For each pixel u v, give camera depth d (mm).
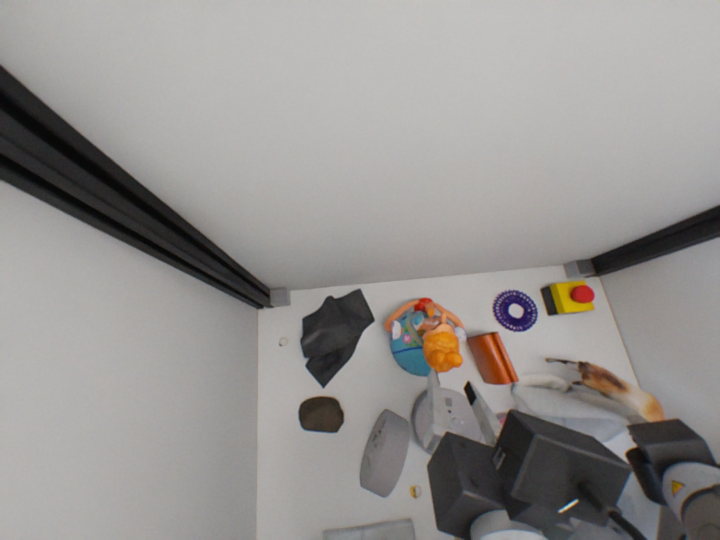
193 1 132
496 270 673
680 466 279
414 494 535
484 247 502
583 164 290
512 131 233
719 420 478
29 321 186
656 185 350
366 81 177
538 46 169
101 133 196
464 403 557
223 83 170
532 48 170
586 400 517
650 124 244
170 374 320
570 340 635
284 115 195
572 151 267
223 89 174
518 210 374
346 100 188
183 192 265
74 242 222
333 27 148
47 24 134
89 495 215
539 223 424
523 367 617
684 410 531
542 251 563
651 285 568
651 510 549
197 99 178
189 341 362
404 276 639
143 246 280
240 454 488
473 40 161
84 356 221
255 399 581
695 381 510
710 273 475
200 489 361
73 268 219
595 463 176
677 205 415
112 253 257
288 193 281
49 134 176
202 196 274
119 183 224
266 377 603
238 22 142
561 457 176
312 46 155
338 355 599
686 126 251
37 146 164
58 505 192
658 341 565
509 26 157
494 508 210
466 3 144
